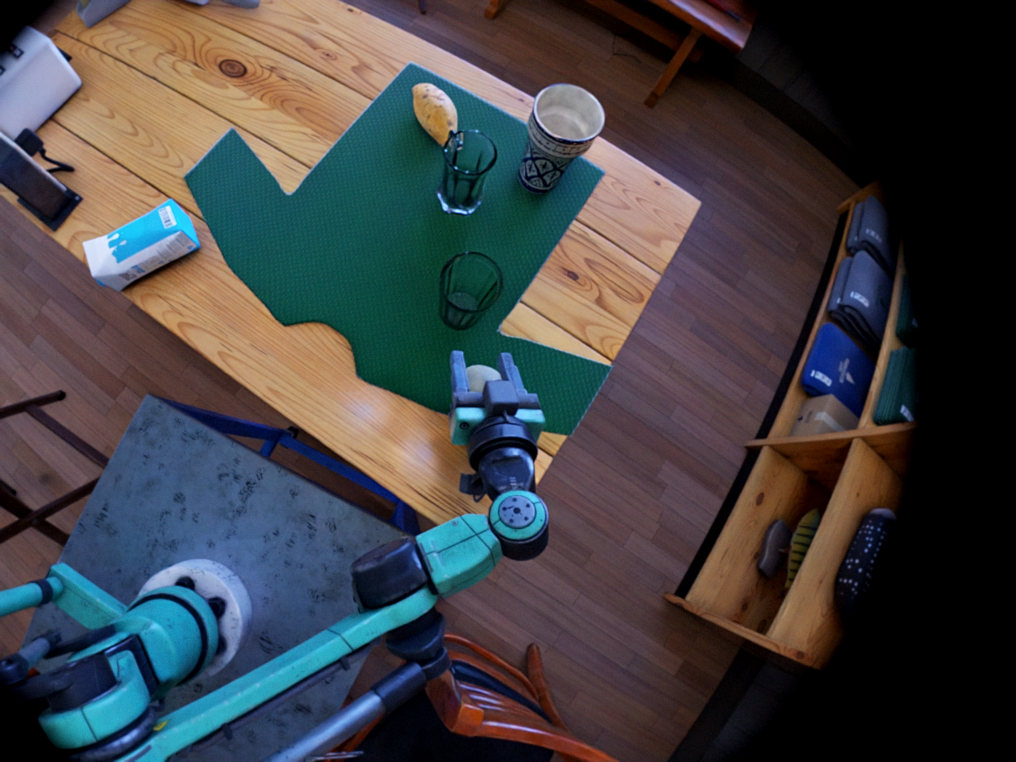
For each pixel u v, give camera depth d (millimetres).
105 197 636
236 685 250
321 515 587
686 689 1287
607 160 652
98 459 1274
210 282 609
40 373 1474
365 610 304
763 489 1296
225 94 672
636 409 1464
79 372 1475
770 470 1308
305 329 597
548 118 563
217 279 610
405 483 559
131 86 678
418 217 627
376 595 292
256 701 238
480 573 309
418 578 297
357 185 637
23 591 420
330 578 571
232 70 682
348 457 565
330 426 572
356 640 275
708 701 1273
